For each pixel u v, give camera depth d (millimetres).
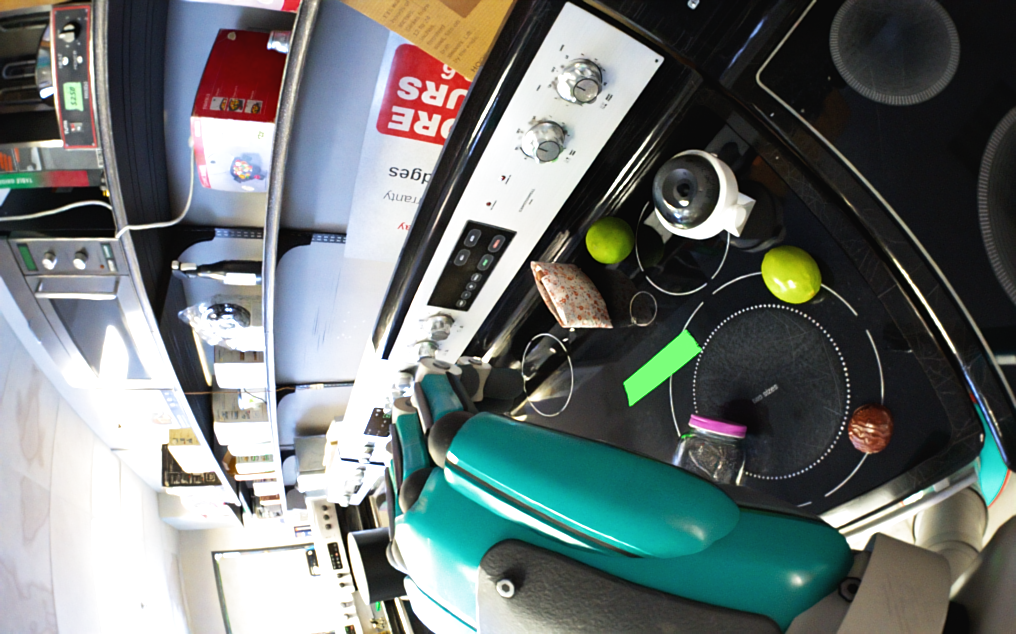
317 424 2784
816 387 377
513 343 893
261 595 3560
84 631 979
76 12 312
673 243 552
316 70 956
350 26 891
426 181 1360
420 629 2113
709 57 432
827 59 338
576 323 602
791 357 405
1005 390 196
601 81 456
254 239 1339
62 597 923
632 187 614
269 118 668
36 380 1200
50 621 734
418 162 1293
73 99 416
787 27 372
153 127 757
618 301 641
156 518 2829
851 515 319
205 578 3296
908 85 263
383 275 1760
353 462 1410
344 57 958
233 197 1166
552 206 609
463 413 64
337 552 2638
